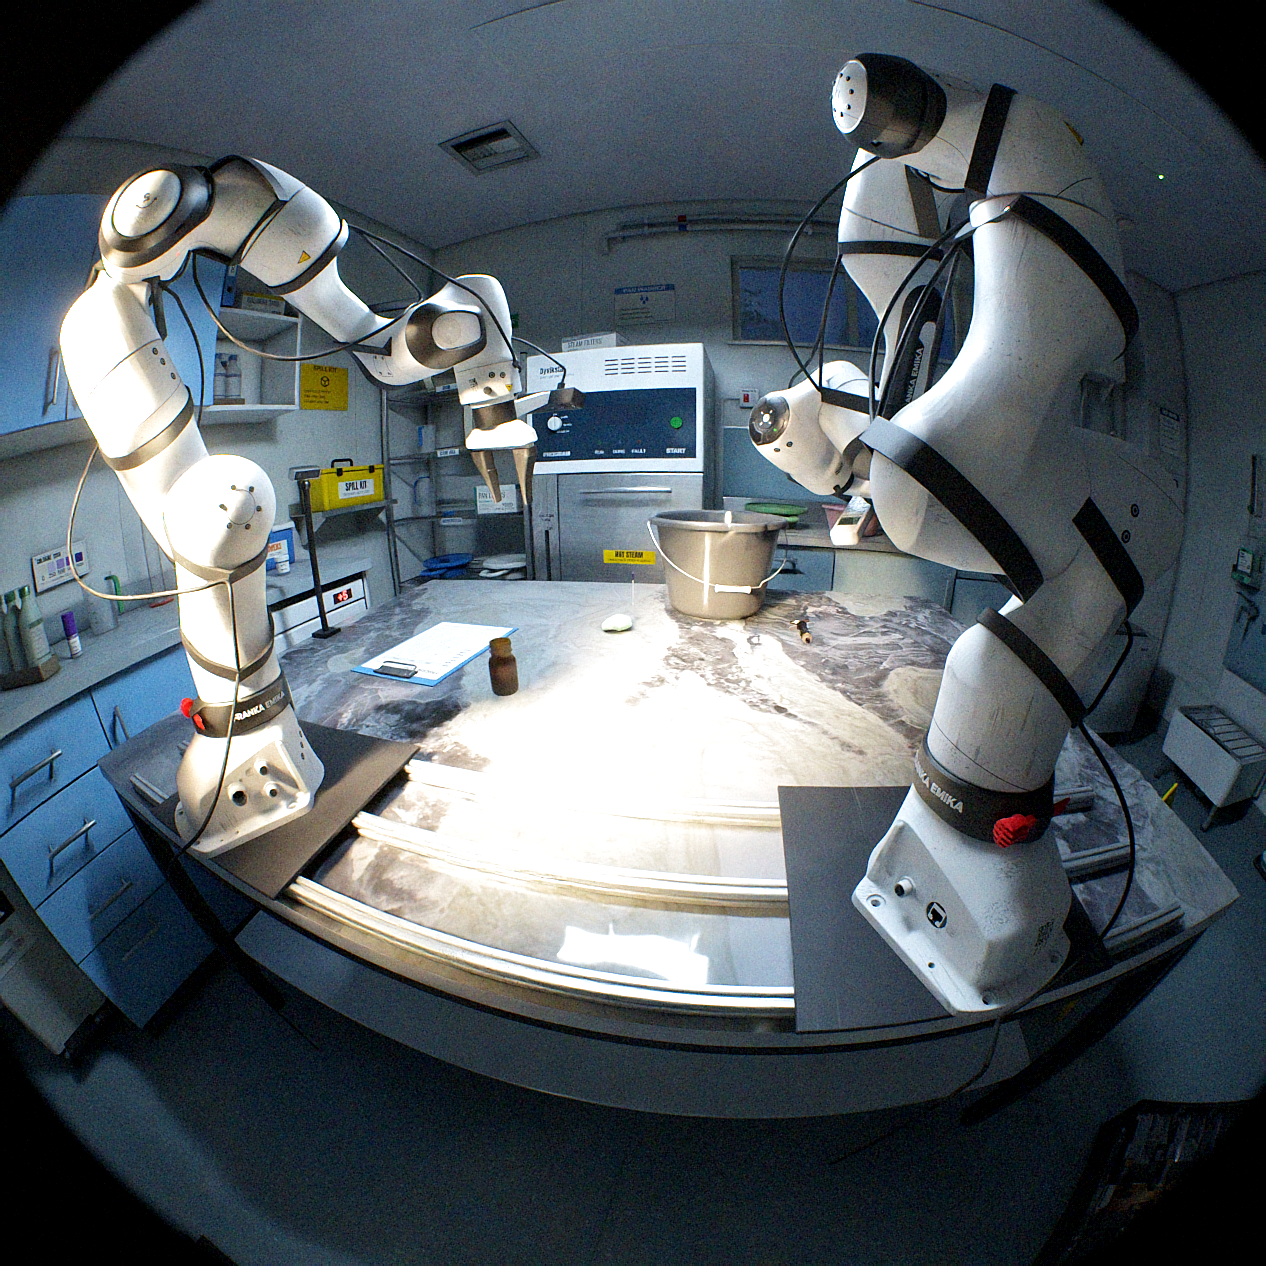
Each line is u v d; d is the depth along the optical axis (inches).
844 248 13.95
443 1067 26.07
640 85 34.88
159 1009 16.97
